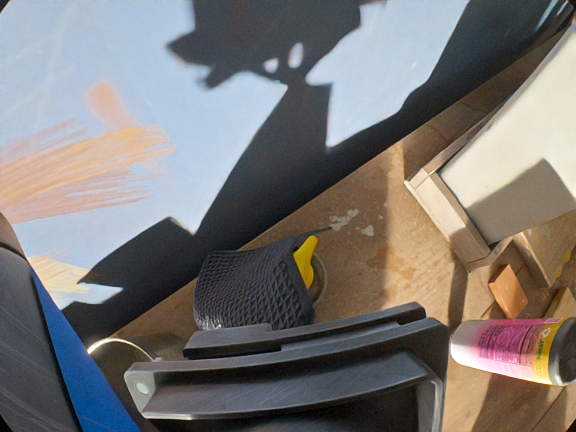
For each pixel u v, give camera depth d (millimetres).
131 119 150
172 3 104
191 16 117
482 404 300
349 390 67
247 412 64
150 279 384
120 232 239
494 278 341
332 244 363
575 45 101
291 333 101
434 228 368
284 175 377
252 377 81
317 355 82
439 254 359
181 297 345
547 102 151
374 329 97
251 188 347
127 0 89
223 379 82
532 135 181
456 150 336
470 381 311
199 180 259
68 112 114
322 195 380
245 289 235
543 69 140
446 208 327
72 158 139
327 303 345
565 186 170
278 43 171
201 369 82
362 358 82
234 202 350
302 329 103
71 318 308
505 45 472
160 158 198
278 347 99
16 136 98
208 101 181
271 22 151
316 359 82
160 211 258
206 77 161
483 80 628
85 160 145
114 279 307
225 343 100
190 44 133
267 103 224
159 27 112
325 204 377
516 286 330
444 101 559
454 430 291
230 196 329
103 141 148
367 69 265
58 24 75
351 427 61
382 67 278
